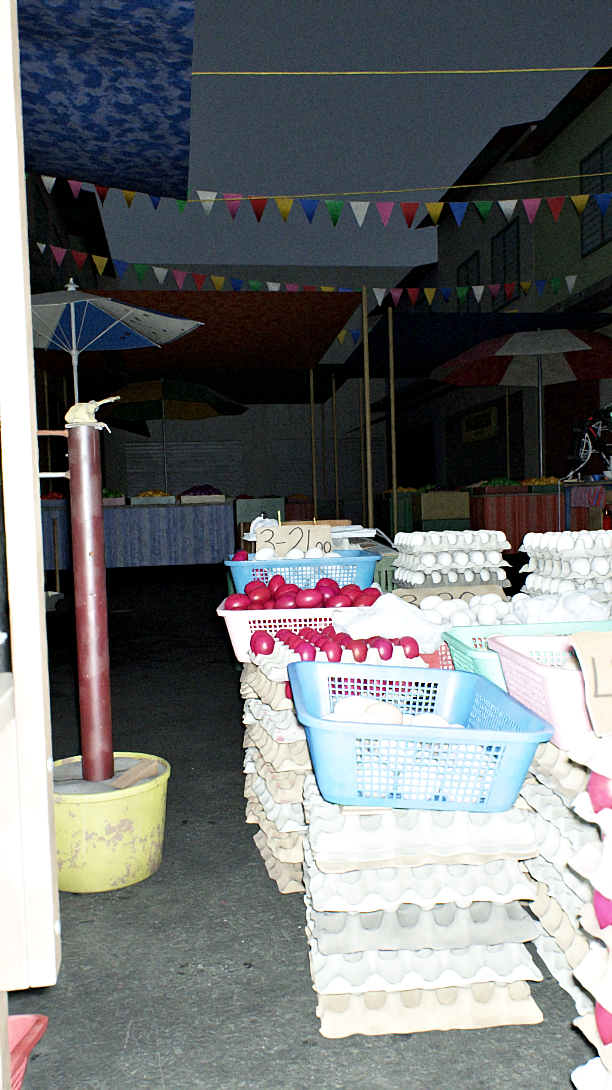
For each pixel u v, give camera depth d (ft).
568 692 3.575
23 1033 3.307
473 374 31.867
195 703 10.081
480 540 8.021
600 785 2.571
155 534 26.175
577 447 19.946
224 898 5.019
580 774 3.787
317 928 3.758
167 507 26.192
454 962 3.771
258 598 6.277
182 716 9.467
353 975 3.739
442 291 33.098
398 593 6.982
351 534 8.448
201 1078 3.439
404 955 3.744
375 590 6.511
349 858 3.589
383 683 5.055
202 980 4.154
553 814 4.052
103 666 5.376
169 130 13.205
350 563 7.159
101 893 5.136
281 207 22.895
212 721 9.203
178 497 35.778
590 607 5.761
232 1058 3.558
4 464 2.267
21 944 2.330
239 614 5.918
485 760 3.496
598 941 3.589
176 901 5.000
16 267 2.247
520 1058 3.501
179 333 20.140
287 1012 3.869
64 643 15.043
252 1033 3.723
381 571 9.681
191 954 4.399
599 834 3.757
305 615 5.969
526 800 4.316
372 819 3.807
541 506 26.615
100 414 39.354
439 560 7.976
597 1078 2.734
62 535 25.763
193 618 17.935
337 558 7.097
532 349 26.164
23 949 2.331
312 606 5.959
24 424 2.269
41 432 5.249
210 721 9.206
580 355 30.785
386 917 3.663
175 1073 3.475
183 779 7.256
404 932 3.673
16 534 2.278
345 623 5.296
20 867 2.321
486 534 8.086
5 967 2.326
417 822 3.665
